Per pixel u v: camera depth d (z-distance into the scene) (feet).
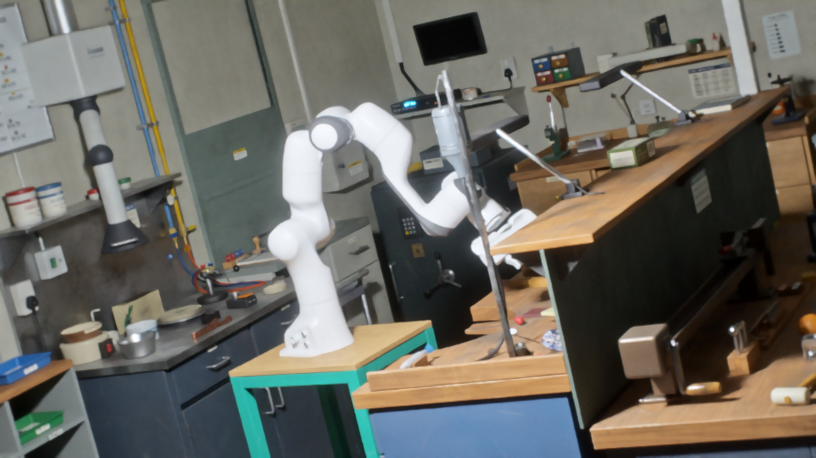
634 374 11.346
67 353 16.933
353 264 21.551
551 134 23.464
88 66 17.518
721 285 13.040
